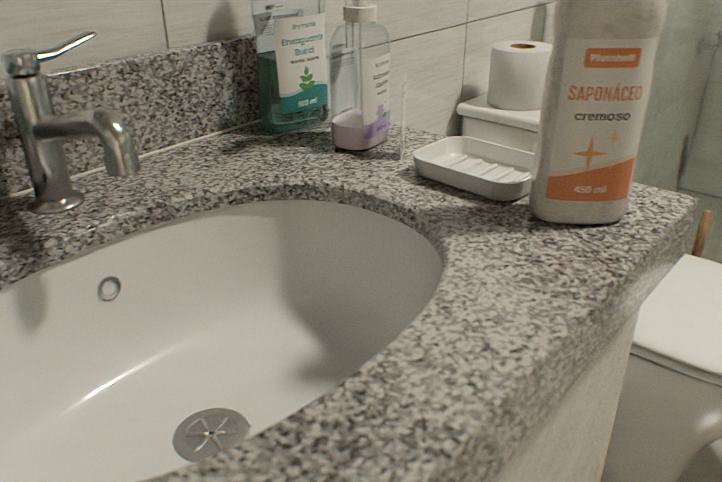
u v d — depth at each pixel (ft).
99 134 1.506
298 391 1.916
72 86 1.985
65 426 1.746
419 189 1.983
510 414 1.192
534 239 1.687
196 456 1.698
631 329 2.090
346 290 2.135
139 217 1.876
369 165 2.164
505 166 2.113
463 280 1.507
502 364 1.234
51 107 1.768
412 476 0.996
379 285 2.059
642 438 4.016
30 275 1.681
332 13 2.836
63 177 1.844
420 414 1.115
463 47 3.721
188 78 2.291
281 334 2.120
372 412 1.120
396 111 3.412
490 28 3.885
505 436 1.208
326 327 2.124
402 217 1.916
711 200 8.650
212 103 2.403
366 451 1.041
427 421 1.100
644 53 1.541
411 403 1.139
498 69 3.583
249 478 0.994
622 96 1.580
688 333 3.570
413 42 3.345
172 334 2.039
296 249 2.151
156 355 1.990
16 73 1.686
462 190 1.960
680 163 8.541
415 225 1.873
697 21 7.171
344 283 2.137
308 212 2.106
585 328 1.406
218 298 2.122
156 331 2.008
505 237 1.698
